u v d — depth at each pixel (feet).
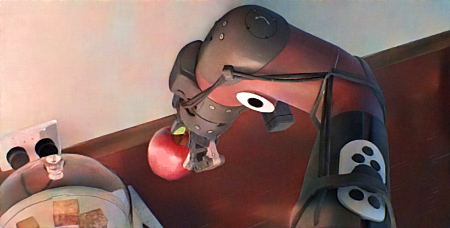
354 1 5.639
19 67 4.556
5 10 4.345
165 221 5.749
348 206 2.341
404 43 6.122
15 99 4.644
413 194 7.169
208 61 2.965
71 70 4.740
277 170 6.092
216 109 3.190
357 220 2.300
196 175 5.683
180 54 3.207
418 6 6.000
